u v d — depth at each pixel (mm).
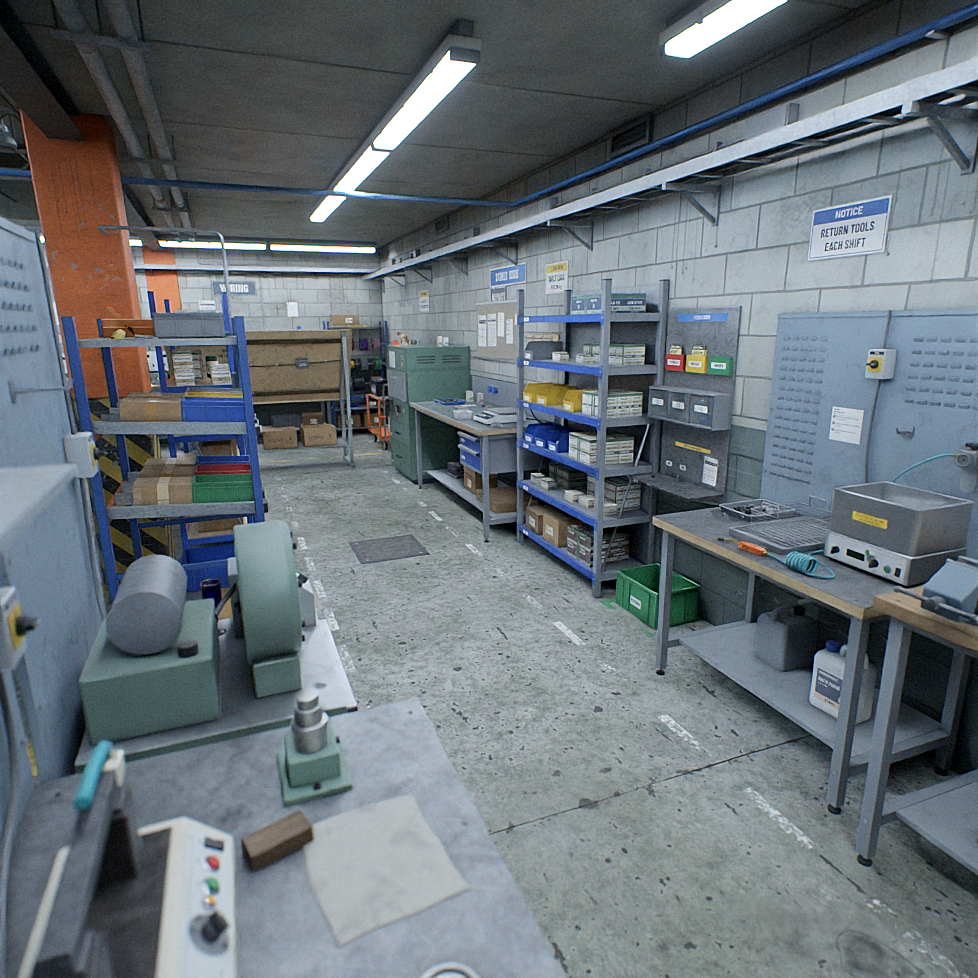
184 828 951
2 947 889
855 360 2687
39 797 1185
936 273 2375
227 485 3259
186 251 9211
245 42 2768
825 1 2487
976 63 1909
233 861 978
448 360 6836
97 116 3706
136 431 3002
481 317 6459
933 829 1991
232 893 906
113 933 785
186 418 3120
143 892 840
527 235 5118
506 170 5112
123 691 1414
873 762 2005
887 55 2465
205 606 1732
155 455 4242
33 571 1340
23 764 1174
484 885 985
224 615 3381
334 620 3832
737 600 3508
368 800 1162
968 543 2349
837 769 2258
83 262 3837
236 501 3292
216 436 4745
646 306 3964
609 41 2796
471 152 4562
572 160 4605
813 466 2934
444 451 7056
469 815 1124
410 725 1376
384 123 3594
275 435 7688
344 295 10114
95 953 656
